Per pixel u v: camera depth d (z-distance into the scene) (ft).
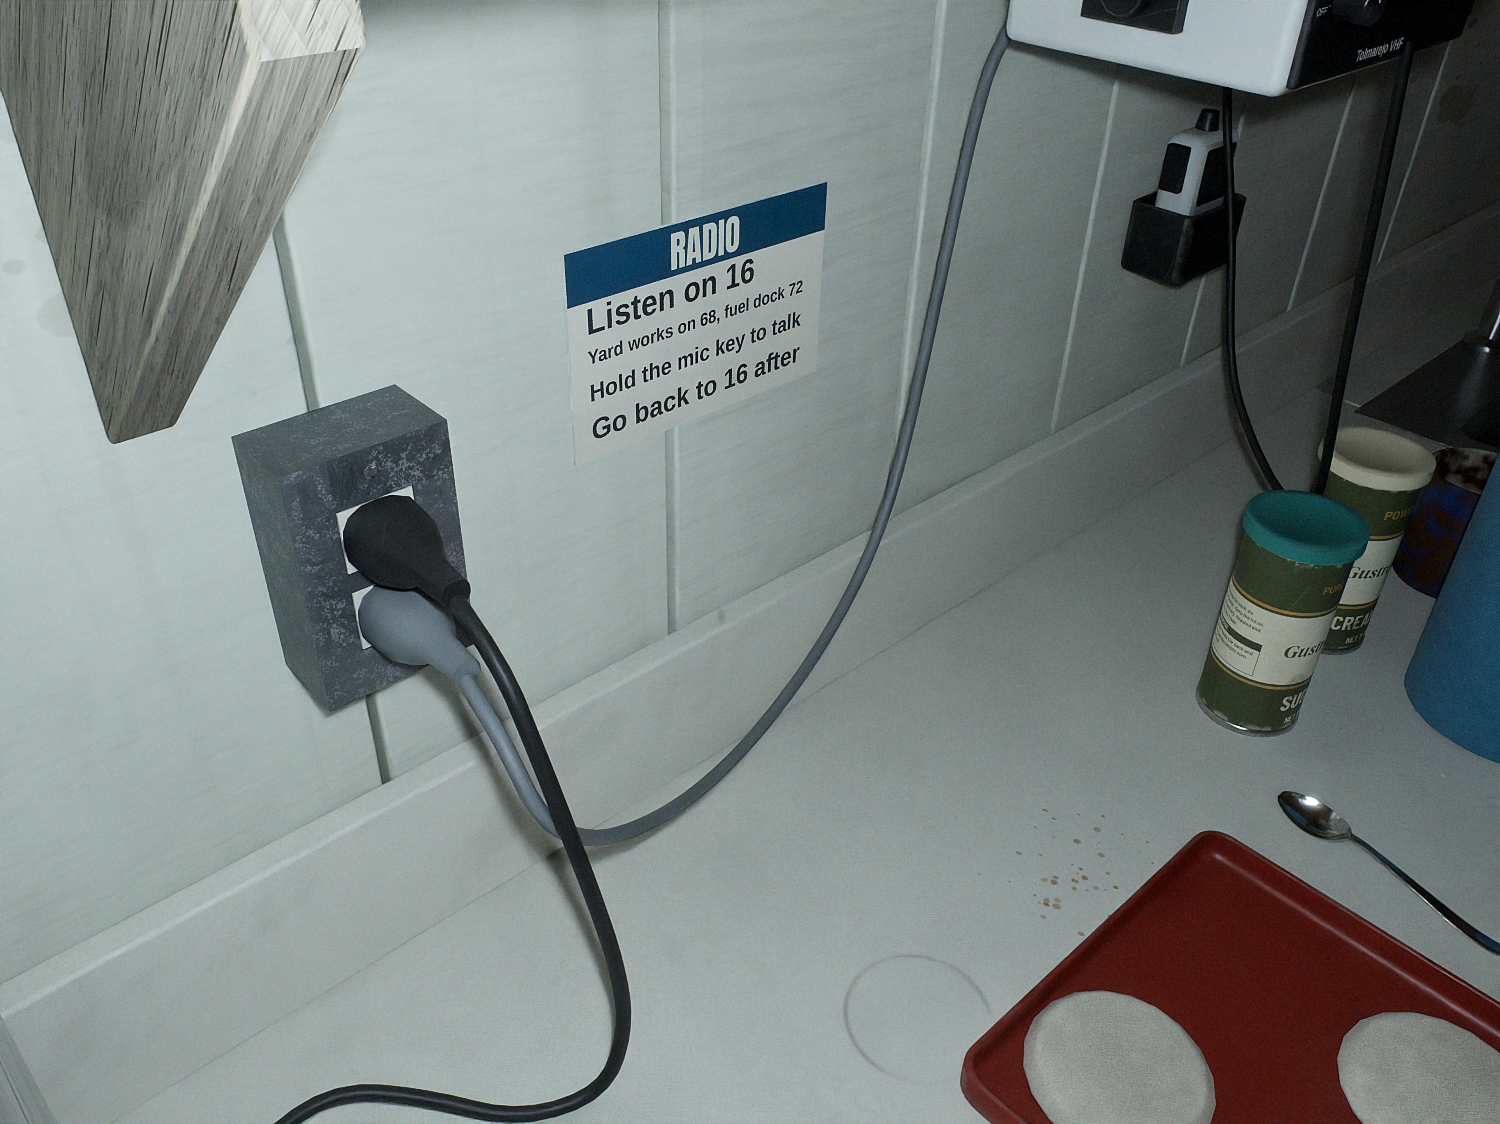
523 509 1.996
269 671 1.789
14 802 1.604
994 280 2.629
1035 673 2.813
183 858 1.829
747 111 1.949
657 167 1.880
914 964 2.146
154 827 1.770
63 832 1.672
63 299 1.380
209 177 0.905
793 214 2.109
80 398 1.440
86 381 1.436
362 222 1.589
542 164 1.737
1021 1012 2.001
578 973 2.114
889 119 2.184
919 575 2.822
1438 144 4.063
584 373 1.942
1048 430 3.082
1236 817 2.455
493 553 1.993
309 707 1.868
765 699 2.604
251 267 1.113
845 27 2.015
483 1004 2.059
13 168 1.291
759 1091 1.941
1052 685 2.779
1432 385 4.094
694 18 1.802
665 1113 1.906
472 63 1.598
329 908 1.987
